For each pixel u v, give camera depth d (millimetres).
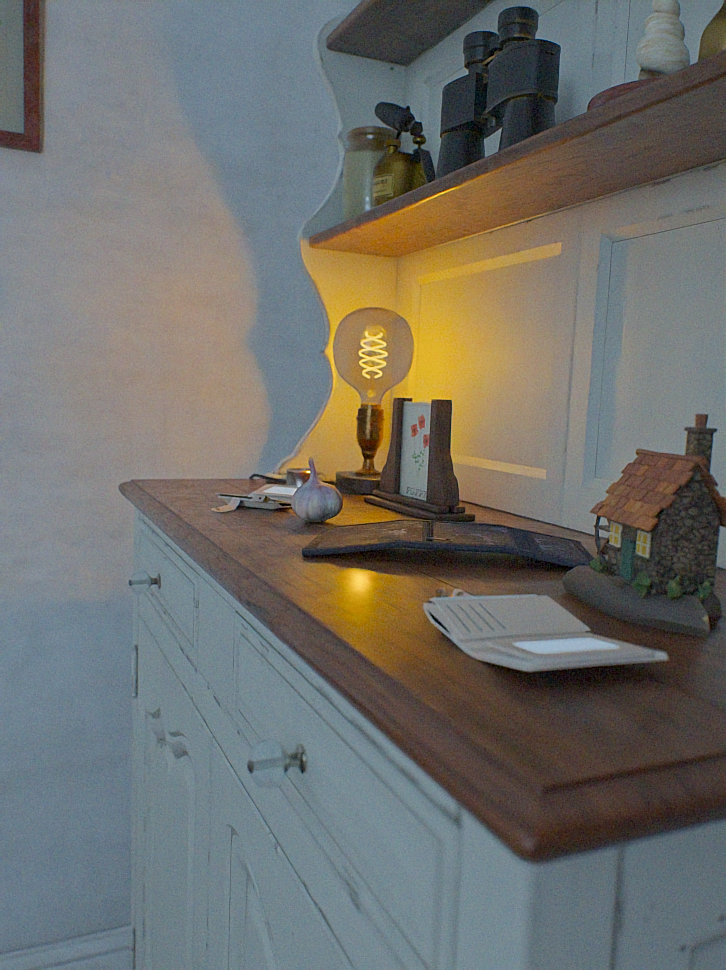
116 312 1367
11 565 1348
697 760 328
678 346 759
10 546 1344
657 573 512
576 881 321
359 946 458
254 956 662
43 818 1420
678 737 345
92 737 1438
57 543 1374
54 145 1298
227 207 1420
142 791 1148
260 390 1485
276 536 779
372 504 1032
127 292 1370
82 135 1312
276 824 594
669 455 533
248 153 1424
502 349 1022
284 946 577
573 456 886
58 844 1436
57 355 1338
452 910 362
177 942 953
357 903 461
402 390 1258
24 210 1292
